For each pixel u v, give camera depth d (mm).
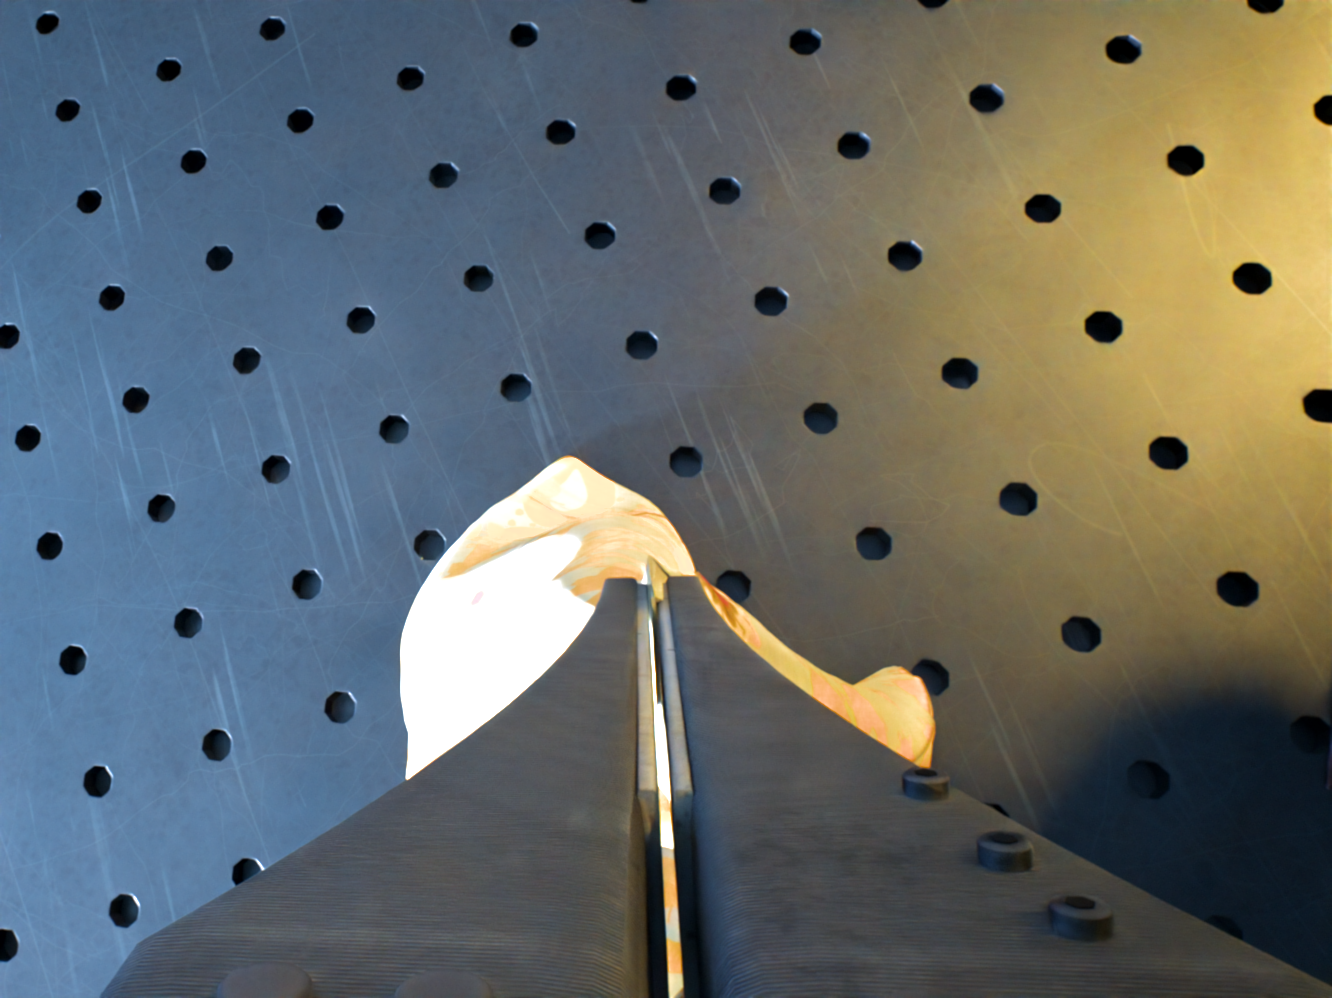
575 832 78
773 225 521
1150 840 434
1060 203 496
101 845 521
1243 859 426
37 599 556
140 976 64
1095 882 66
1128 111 499
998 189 503
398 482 531
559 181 548
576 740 95
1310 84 485
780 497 492
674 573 158
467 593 436
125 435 567
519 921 67
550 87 561
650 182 538
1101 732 446
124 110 611
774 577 485
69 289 593
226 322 569
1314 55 487
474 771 89
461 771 90
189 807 517
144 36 620
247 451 551
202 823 514
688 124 541
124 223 595
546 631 225
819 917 65
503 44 572
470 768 90
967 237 501
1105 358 477
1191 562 453
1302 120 482
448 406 534
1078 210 493
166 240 587
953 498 477
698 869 77
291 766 511
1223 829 430
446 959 63
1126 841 436
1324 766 428
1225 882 426
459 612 431
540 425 523
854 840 74
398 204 564
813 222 517
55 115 620
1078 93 505
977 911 64
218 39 609
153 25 620
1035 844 72
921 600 471
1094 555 461
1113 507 463
